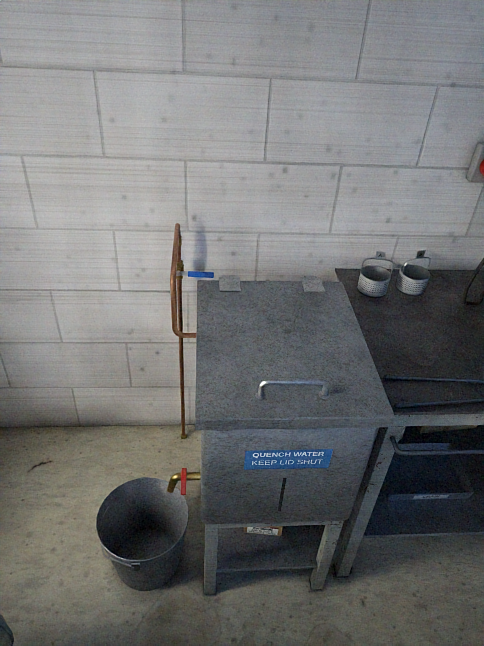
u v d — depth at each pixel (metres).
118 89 1.308
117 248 1.590
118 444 2.021
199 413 1.054
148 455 1.987
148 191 1.482
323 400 1.103
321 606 1.575
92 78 1.289
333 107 1.370
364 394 1.125
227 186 1.488
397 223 1.599
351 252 1.654
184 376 1.946
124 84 1.302
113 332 1.793
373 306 1.480
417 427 1.853
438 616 1.571
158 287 1.689
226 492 1.232
